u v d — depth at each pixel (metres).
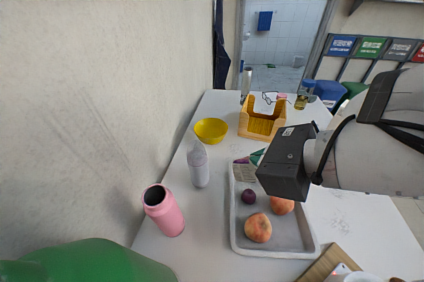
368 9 1.291
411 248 0.321
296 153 0.195
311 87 0.708
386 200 0.419
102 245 0.144
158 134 0.521
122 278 0.127
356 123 0.152
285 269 0.325
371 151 0.131
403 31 1.317
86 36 0.234
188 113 0.825
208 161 0.586
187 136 0.707
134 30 0.343
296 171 0.173
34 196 0.186
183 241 0.384
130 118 0.371
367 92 0.143
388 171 0.120
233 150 0.623
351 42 1.475
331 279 0.271
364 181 0.136
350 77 1.733
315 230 0.380
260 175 0.204
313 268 0.308
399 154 0.116
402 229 0.355
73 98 0.228
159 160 0.548
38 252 0.106
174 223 0.335
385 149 0.124
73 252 0.114
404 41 1.340
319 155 0.166
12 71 0.153
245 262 0.341
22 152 0.171
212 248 0.368
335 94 1.604
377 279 0.232
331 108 1.733
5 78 0.148
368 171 0.132
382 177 0.124
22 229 0.173
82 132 0.250
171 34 0.527
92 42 0.246
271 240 0.371
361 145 0.139
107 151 0.310
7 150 0.156
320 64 1.724
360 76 1.696
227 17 1.624
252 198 0.422
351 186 0.150
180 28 0.594
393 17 1.273
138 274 0.149
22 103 0.166
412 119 0.117
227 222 0.414
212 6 1.103
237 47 1.809
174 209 0.312
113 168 0.331
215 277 0.324
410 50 1.371
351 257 0.327
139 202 0.444
